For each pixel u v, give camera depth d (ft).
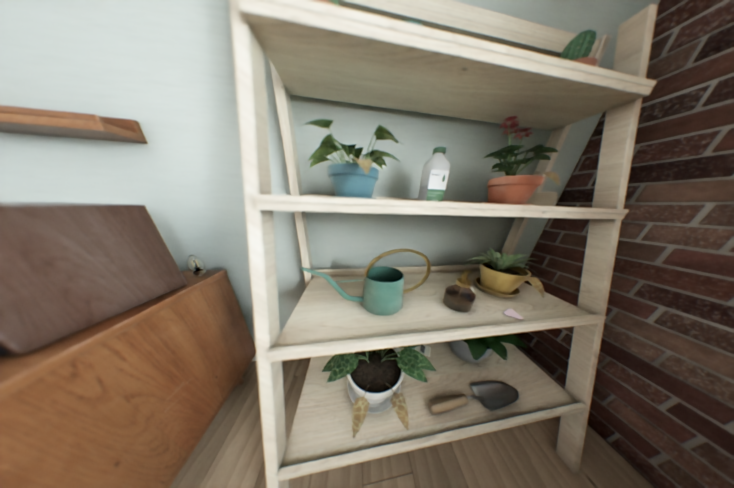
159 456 1.114
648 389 1.492
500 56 0.903
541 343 2.346
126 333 0.956
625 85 1.068
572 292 2.021
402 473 1.490
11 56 1.032
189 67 1.166
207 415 1.478
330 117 1.409
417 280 1.899
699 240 1.270
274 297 0.992
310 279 1.840
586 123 1.775
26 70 1.063
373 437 1.211
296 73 1.035
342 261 2.025
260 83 0.855
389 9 1.082
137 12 1.036
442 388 1.554
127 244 1.003
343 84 1.116
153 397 1.083
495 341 1.574
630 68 1.194
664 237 1.413
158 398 1.110
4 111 0.972
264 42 0.839
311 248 1.889
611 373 1.708
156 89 1.186
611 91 1.095
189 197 1.495
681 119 1.337
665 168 1.405
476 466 1.545
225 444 1.629
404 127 1.526
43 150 1.226
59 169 1.283
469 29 1.184
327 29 0.766
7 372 0.653
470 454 1.619
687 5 1.310
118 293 0.976
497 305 1.463
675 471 1.369
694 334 1.289
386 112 1.456
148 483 1.054
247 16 0.723
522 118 1.457
